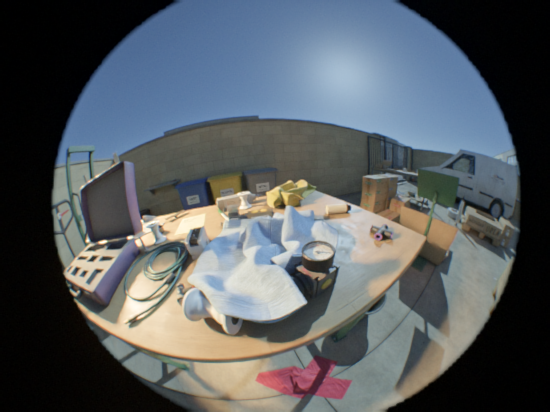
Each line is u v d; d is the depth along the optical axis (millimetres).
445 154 3029
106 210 156
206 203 1745
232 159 2282
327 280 142
